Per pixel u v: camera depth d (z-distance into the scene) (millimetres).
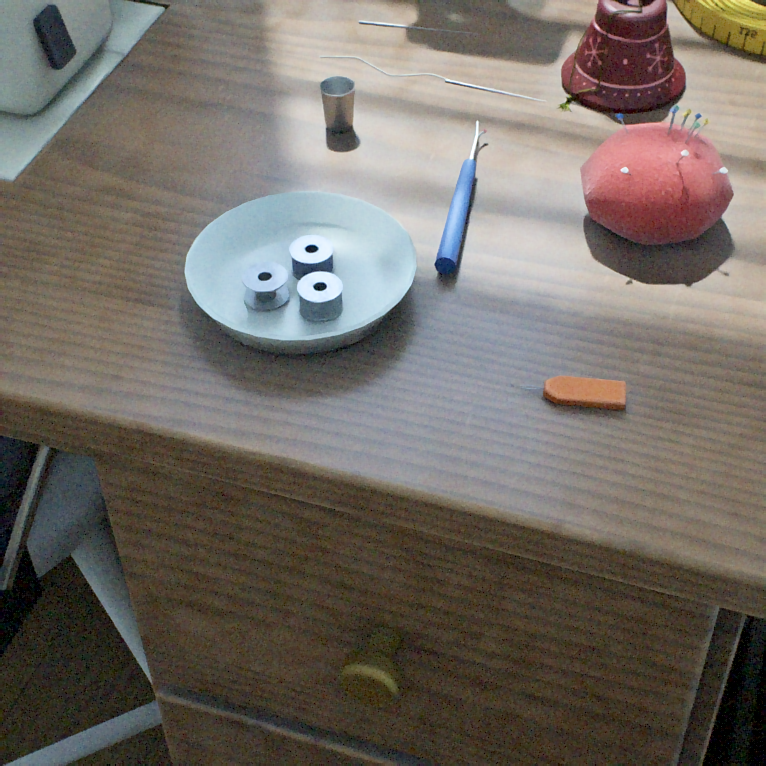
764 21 725
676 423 538
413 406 547
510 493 513
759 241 619
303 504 566
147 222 637
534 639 580
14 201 650
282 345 557
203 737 751
